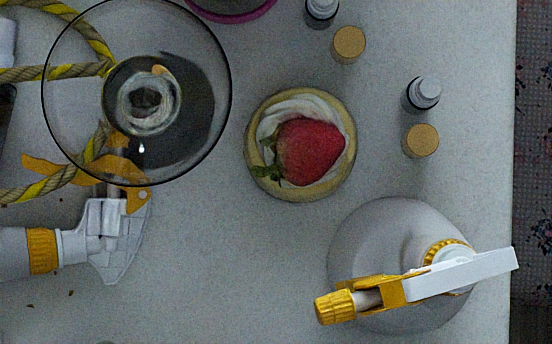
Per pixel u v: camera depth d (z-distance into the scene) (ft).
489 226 3.246
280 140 3.053
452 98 3.260
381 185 3.251
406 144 3.125
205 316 3.238
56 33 3.268
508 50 3.264
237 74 3.263
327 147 3.047
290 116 3.099
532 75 4.223
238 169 3.253
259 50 3.265
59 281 3.242
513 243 4.217
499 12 3.268
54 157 3.255
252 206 3.249
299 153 3.029
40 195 3.119
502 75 3.262
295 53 3.265
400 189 3.250
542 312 5.720
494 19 3.268
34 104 3.261
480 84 3.261
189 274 3.243
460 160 3.253
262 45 3.266
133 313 3.239
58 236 3.154
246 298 3.240
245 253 3.244
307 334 3.236
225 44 3.266
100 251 3.206
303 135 3.044
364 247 2.851
